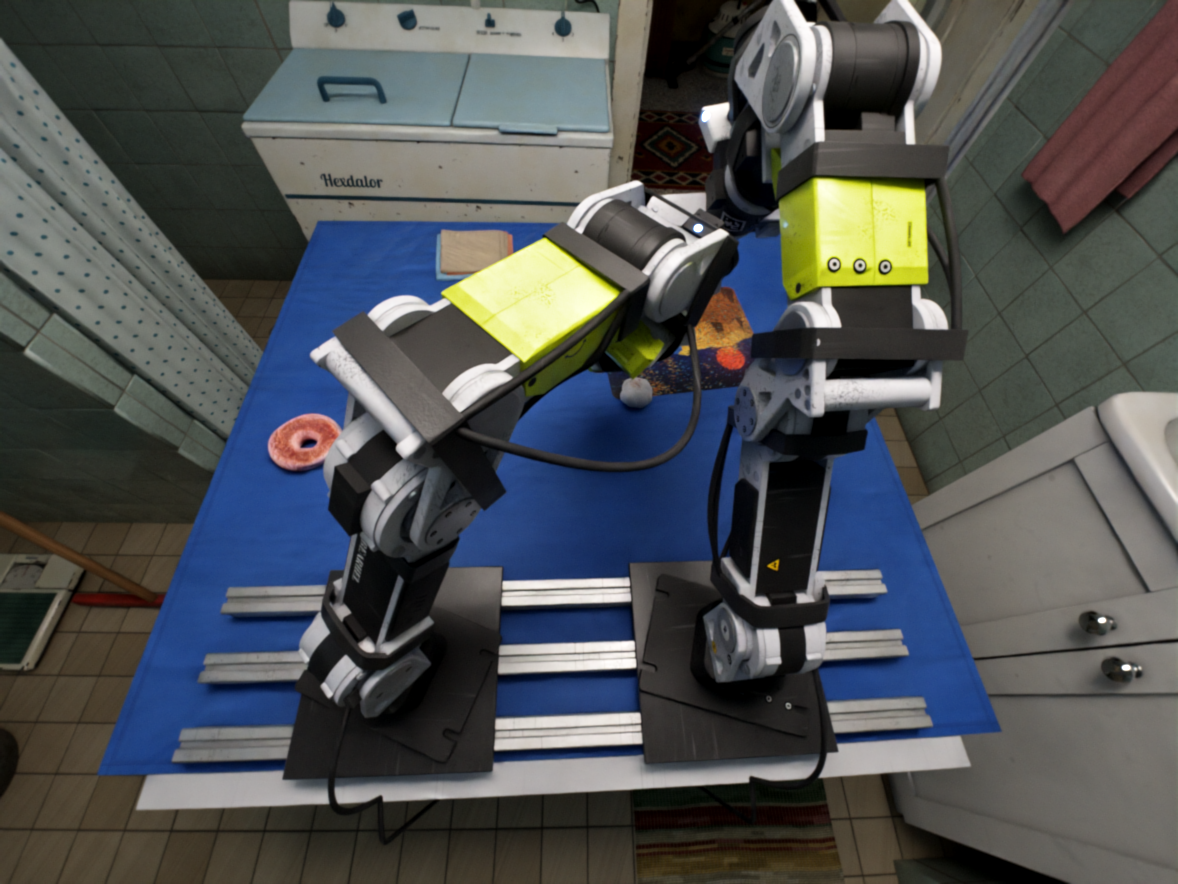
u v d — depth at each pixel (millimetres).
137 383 814
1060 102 1050
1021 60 433
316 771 431
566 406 697
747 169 325
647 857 972
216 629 521
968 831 790
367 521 231
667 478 643
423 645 431
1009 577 736
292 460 605
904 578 586
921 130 1367
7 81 604
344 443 235
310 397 685
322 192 1015
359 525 239
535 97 962
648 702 473
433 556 285
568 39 1062
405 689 412
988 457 1239
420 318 226
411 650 351
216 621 525
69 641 1129
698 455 664
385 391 192
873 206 241
